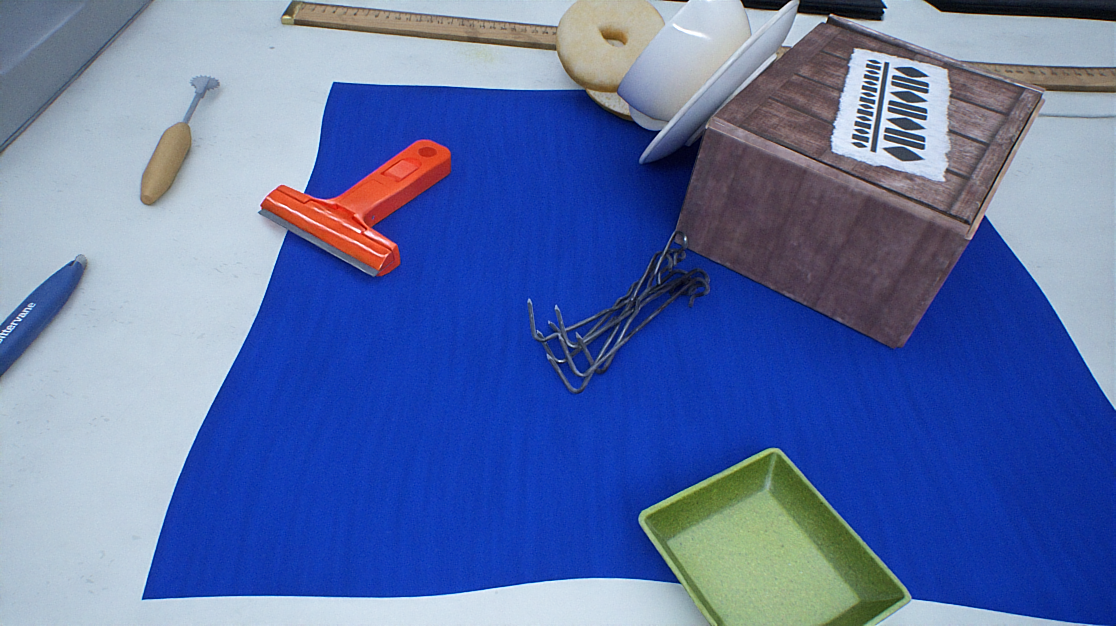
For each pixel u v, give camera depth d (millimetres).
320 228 473
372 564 333
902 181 415
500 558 338
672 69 487
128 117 565
